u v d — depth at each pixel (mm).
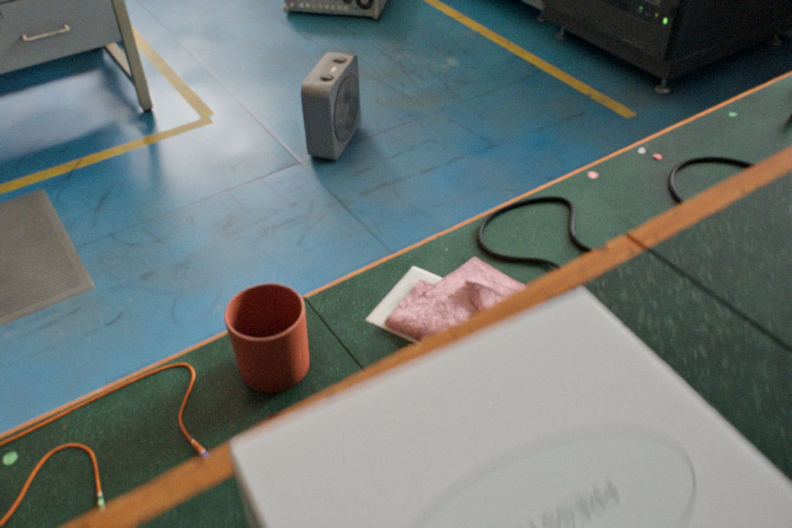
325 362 795
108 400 764
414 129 2417
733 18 2476
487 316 320
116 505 257
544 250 921
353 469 177
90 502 678
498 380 195
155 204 2150
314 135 2223
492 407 189
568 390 193
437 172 2238
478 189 2171
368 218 2082
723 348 303
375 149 2336
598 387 193
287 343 723
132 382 780
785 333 308
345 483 174
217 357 803
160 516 253
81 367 1703
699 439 181
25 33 2141
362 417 188
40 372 1694
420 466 177
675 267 340
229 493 259
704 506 168
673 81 2613
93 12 2214
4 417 1604
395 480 174
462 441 182
